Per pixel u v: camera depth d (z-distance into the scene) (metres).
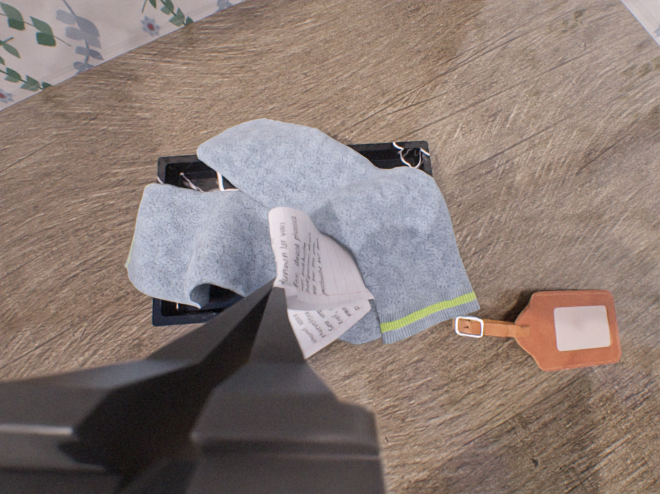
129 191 0.208
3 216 0.203
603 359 0.189
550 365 0.178
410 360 0.192
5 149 0.212
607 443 0.185
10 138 0.214
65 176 0.209
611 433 0.187
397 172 0.178
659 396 0.191
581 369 0.194
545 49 0.239
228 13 0.238
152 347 0.190
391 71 0.231
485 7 0.245
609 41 0.243
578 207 0.214
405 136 0.221
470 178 0.216
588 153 0.223
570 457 0.183
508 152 0.221
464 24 0.242
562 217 0.213
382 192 0.162
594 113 0.229
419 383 0.190
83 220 0.204
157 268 0.160
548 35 0.242
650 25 0.242
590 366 0.194
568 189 0.217
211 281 0.135
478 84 0.231
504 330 0.173
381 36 0.237
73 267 0.198
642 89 0.235
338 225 0.152
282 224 0.119
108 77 0.225
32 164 0.210
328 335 0.150
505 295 0.201
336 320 0.152
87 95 0.222
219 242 0.145
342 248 0.168
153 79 0.225
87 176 0.210
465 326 0.174
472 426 0.186
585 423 0.187
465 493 0.178
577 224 0.212
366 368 0.191
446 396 0.189
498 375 0.192
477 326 0.173
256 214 0.177
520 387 0.191
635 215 0.214
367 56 0.233
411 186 0.170
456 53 0.236
